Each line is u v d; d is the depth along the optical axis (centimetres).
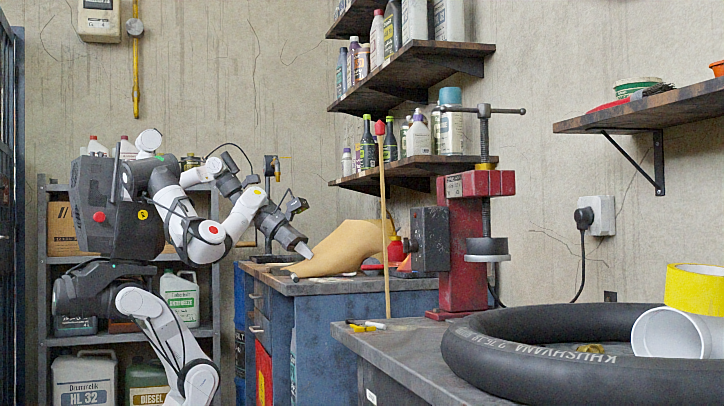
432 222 135.8
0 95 298.7
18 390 333.3
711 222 114.8
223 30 368.7
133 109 349.3
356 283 176.9
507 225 185.3
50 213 312.7
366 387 123.4
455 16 196.5
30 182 339.4
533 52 171.0
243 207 199.7
